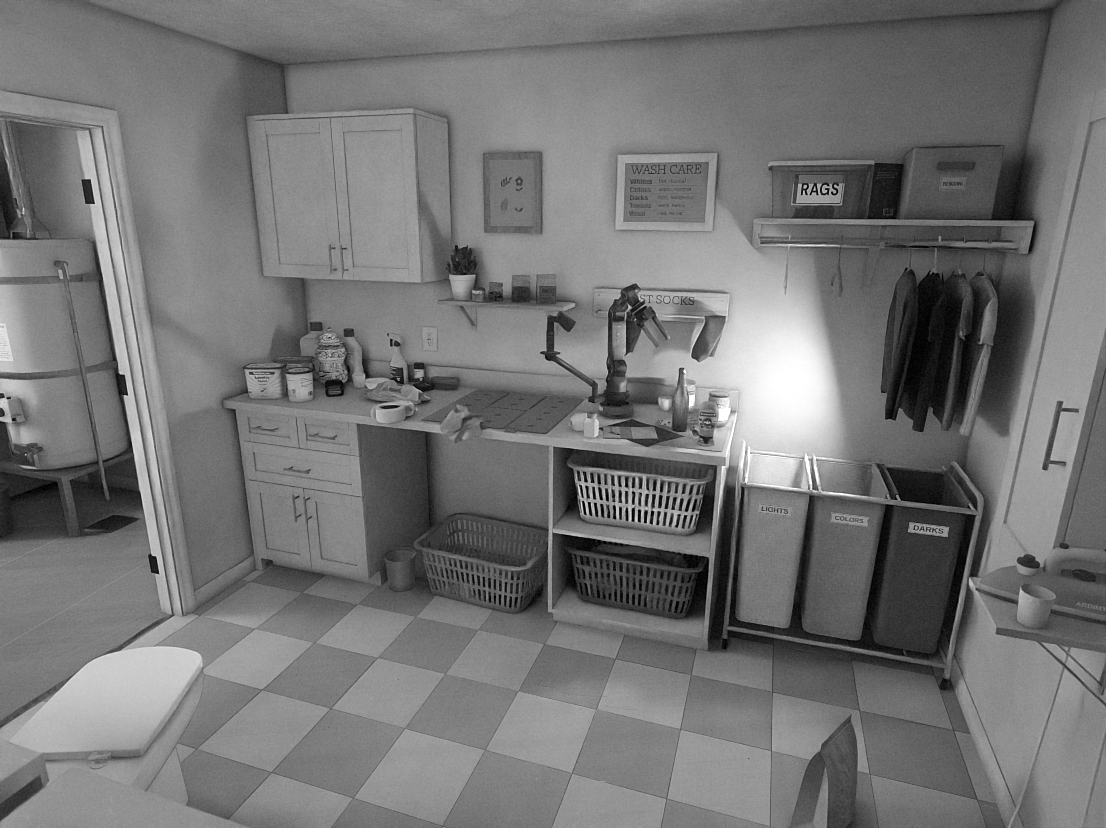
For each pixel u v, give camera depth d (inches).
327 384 124.77
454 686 99.42
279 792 80.72
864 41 96.68
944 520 93.77
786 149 103.48
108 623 113.89
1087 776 61.62
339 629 112.98
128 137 98.17
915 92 96.36
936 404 95.67
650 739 89.64
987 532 93.85
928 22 93.76
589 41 107.41
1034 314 84.83
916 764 85.98
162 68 102.38
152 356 104.79
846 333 107.67
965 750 88.35
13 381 138.19
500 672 102.64
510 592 122.20
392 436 125.18
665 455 96.20
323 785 81.81
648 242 113.73
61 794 37.46
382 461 122.67
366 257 118.07
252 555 130.81
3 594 122.26
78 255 139.91
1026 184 92.17
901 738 90.31
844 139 100.68
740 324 112.50
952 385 89.08
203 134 110.69
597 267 117.62
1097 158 60.62
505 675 101.97
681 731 91.12
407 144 109.83
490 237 122.40
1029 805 72.69
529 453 131.56
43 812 36.32
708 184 107.75
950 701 97.43
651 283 115.38
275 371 119.67
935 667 104.89
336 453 116.82
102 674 75.92
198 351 113.92
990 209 88.35
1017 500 71.15
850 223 92.85
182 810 36.54
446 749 87.57
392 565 122.53
